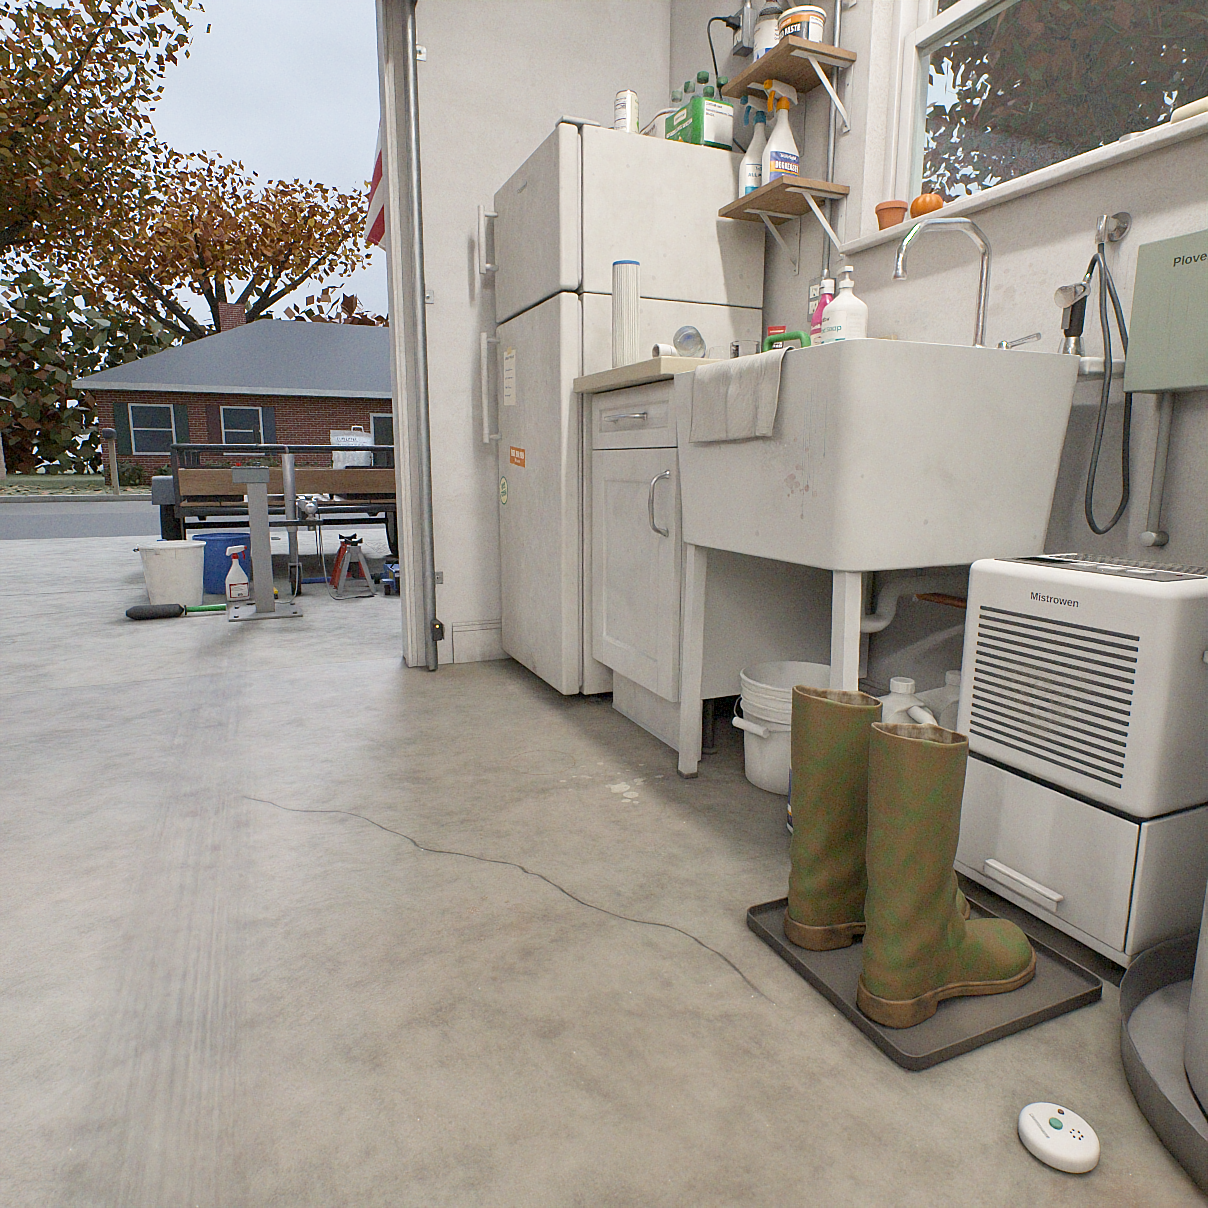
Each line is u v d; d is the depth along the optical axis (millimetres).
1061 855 1118
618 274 1865
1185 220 1285
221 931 1178
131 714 2183
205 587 4166
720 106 2185
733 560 1797
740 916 1220
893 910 950
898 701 1449
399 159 2429
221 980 1067
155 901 1257
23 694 2367
